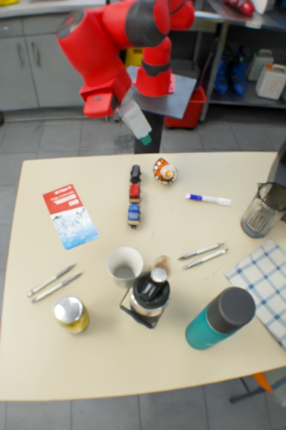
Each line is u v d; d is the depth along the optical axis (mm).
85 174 876
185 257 730
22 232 748
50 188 837
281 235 798
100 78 521
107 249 738
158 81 1122
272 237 792
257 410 1132
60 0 1422
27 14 1385
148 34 468
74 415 1089
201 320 495
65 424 1063
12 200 1697
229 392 1180
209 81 1916
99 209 807
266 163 964
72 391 544
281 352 611
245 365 594
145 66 1079
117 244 748
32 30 1504
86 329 605
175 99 1169
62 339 604
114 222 786
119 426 1078
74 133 2070
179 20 895
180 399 1157
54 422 1063
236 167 940
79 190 840
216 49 1722
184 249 753
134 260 668
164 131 2144
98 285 682
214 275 716
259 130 2254
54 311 528
